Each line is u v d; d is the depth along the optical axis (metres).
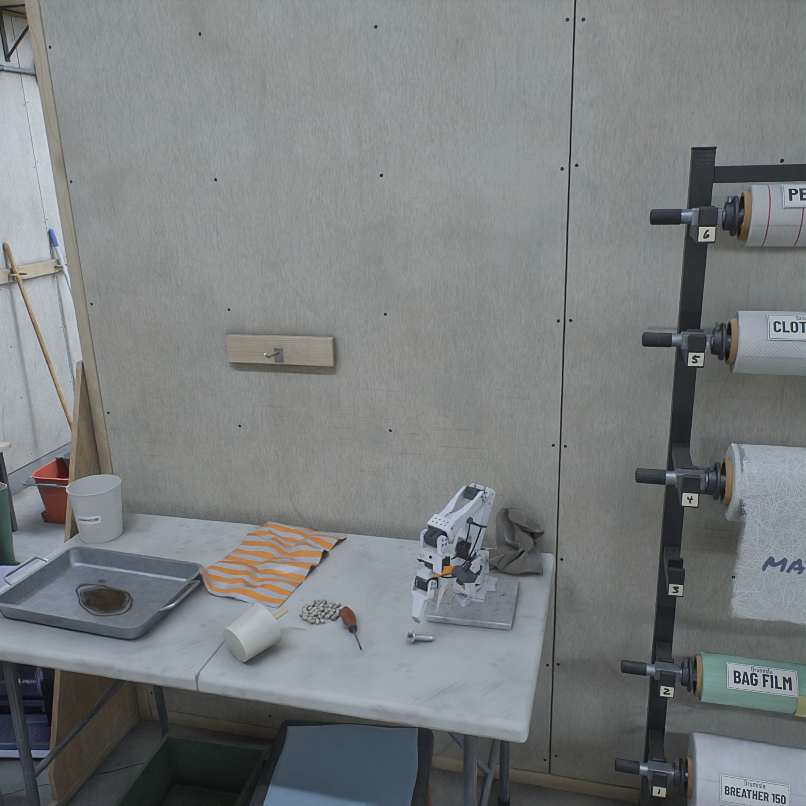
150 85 1.775
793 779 1.539
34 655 1.516
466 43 1.577
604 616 1.890
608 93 1.539
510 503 1.862
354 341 1.838
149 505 2.142
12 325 4.028
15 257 4.025
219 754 2.064
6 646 1.535
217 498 2.076
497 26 1.553
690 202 1.450
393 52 1.618
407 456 1.894
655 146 1.546
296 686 1.387
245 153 1.766
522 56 1.558
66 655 1.500
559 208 1.628
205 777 2.101
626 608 1.868
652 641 1.877
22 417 4.130
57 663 1.505
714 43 1.467
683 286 1.498
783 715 1.848
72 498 1.901
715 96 1.493
